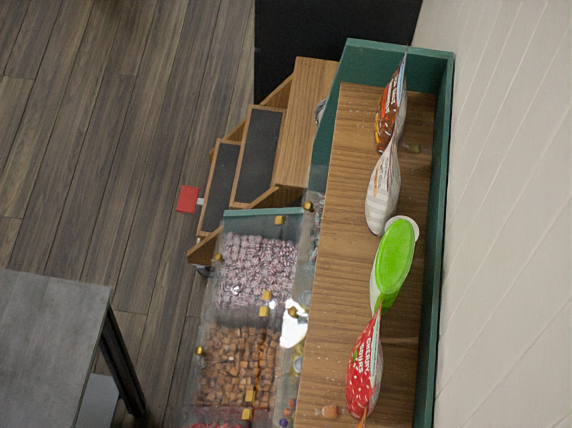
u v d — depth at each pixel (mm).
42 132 3222
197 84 3357
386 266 1286
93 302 1934
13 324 1902
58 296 1938
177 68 3390
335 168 1592
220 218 2772
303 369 1406
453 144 1465
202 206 2795
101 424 2478
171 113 3287
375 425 1366
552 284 761
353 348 1351
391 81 1555
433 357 1309
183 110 3296
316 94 2467
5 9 3496
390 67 1631
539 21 962
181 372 2804
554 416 703
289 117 2426
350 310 1458
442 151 1488
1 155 3167
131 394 2508
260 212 2221
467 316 1127
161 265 2983
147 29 3477
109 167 3162
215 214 2778
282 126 2683
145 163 3176
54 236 3019
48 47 3413
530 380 788
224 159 2878
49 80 3337
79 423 2477
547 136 850
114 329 2120
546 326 766
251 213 2228
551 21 902
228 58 3424
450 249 1339
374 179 1480
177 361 2821
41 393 1831
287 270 2266
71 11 3506
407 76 1647
